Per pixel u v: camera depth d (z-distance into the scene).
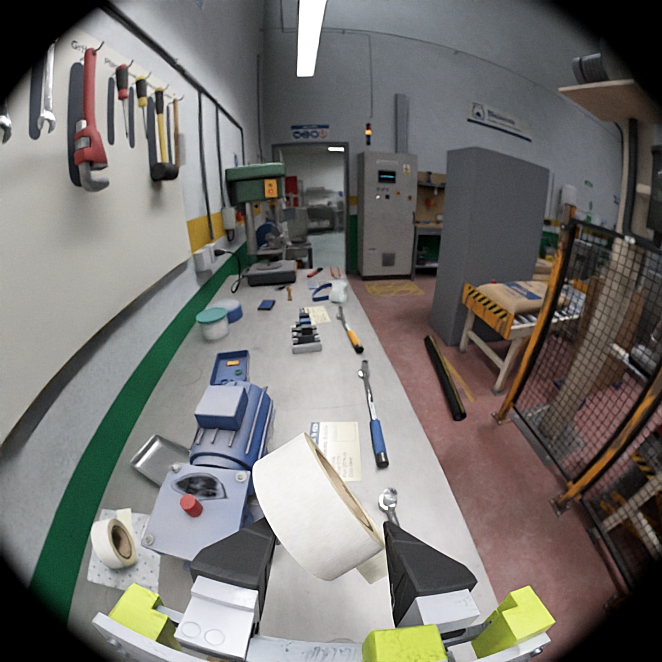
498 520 0.982
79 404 0.355
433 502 0.387
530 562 0.728
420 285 3.899
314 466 0.114
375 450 0.479
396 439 0.519
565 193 3.696
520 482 1.143
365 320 0.988
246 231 1.662
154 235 0.654
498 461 1.299
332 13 2.120
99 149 0.306
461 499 1.133
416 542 0.099
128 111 0.403
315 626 0.216
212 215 1.235
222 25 0.844
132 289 0.553
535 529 0.873
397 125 3.162
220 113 1.196
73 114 0.233
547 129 3.184
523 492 1.084
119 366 0.507
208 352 0.816
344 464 0.471
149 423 0.540
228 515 0.264
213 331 0.854
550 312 1.132
